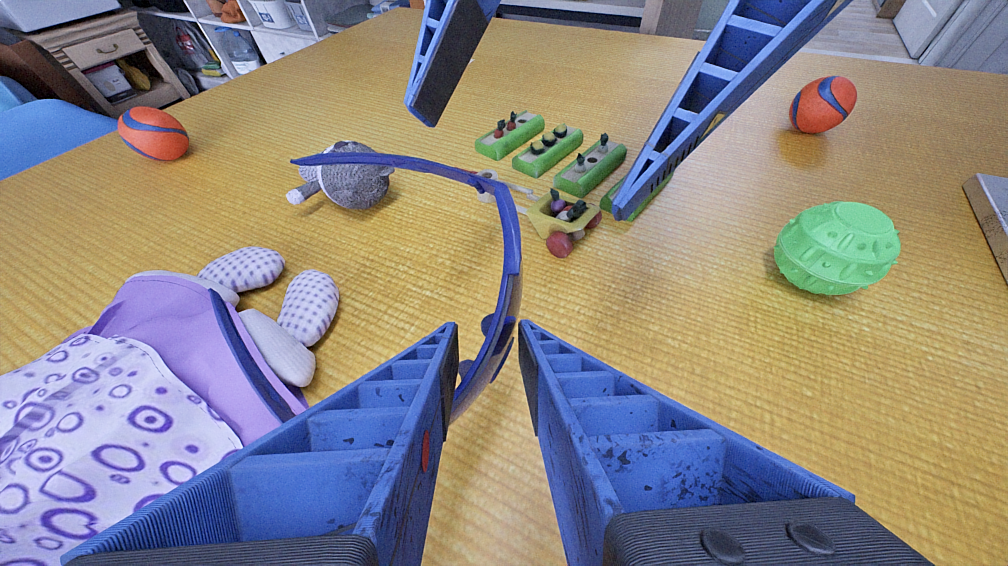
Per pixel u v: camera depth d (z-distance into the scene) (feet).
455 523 0.680
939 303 0.954
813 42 9.411
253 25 6.572
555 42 2.309
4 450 0.606
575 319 0.961
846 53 8.876
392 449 0.197
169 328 0.760
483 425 0.793
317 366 0.899
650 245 1.127
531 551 0.649
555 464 0.261
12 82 5.246
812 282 0.900
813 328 0.919
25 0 5.993
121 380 0.673
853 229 0.823
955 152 1.388
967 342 0.880
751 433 0.763
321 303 0.921
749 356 0.876
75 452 0.617
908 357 0.860
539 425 0.341
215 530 0.179
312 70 2.148
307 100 1.885
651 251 1.110
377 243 1.175
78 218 1.314
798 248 0.904
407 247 1.158
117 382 0.670
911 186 1.266
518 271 0.449
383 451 0.198
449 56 0.527
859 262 0.822
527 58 2.152
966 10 4.799
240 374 0.733
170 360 0.725
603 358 0.886
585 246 1.134
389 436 0.243
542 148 1.357
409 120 1.706
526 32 2.452
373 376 0.309
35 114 3.932
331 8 6.119
